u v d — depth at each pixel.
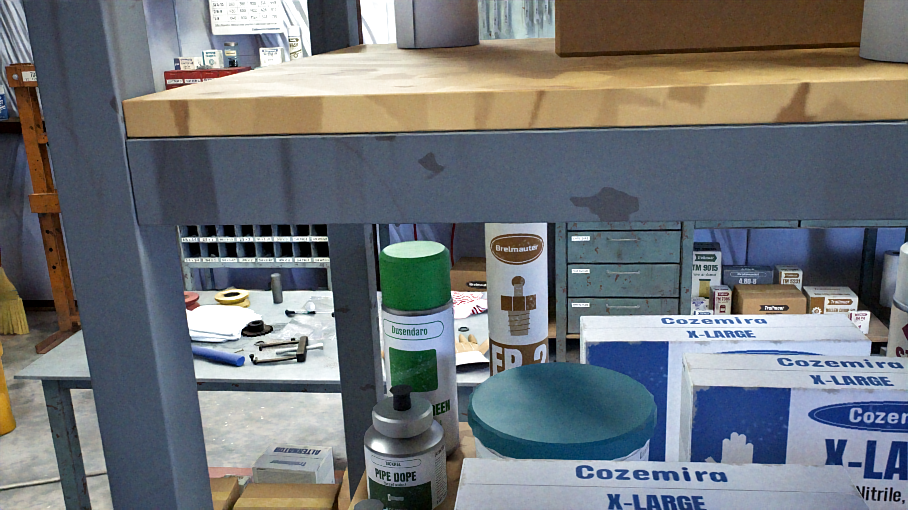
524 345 0.759
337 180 0.360
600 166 0.345
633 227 4.052
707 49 0.493
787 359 0.691
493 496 0.519
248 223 0.371
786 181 0.337
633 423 0.609
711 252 4.383
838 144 0.331
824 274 4.803
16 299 5.002
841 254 4.753
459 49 0.634
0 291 5.012
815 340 0.726
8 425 3.846
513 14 4.355
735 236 4.803
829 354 0.727
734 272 4.484
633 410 0.628
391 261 0.752
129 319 0.392
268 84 0.412
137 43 0.378
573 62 0.466
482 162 0.350
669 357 0.740
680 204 0.345
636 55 0.497
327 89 0.375
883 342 4.427
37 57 0.361
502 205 0.354
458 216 0.358
